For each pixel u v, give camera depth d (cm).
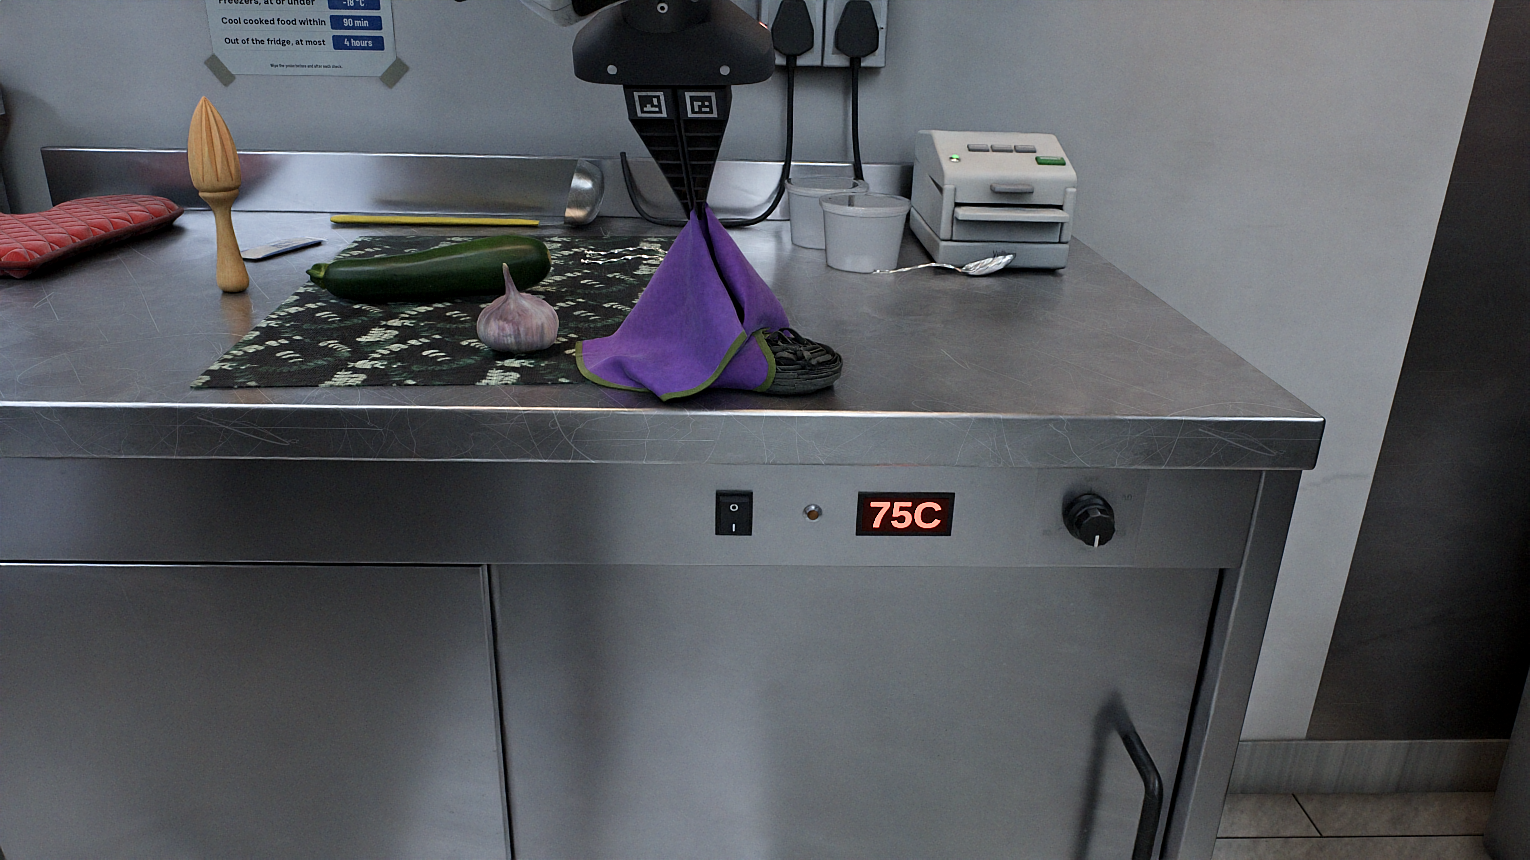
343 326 85.7
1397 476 151.1
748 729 85.7
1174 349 86.3
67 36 123.9
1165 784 89.2
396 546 75.8
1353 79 130.6
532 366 77.9
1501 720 167.9
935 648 83.4
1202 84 130.2
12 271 96.2
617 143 130.6
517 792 87.3
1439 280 140.5
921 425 72.1
